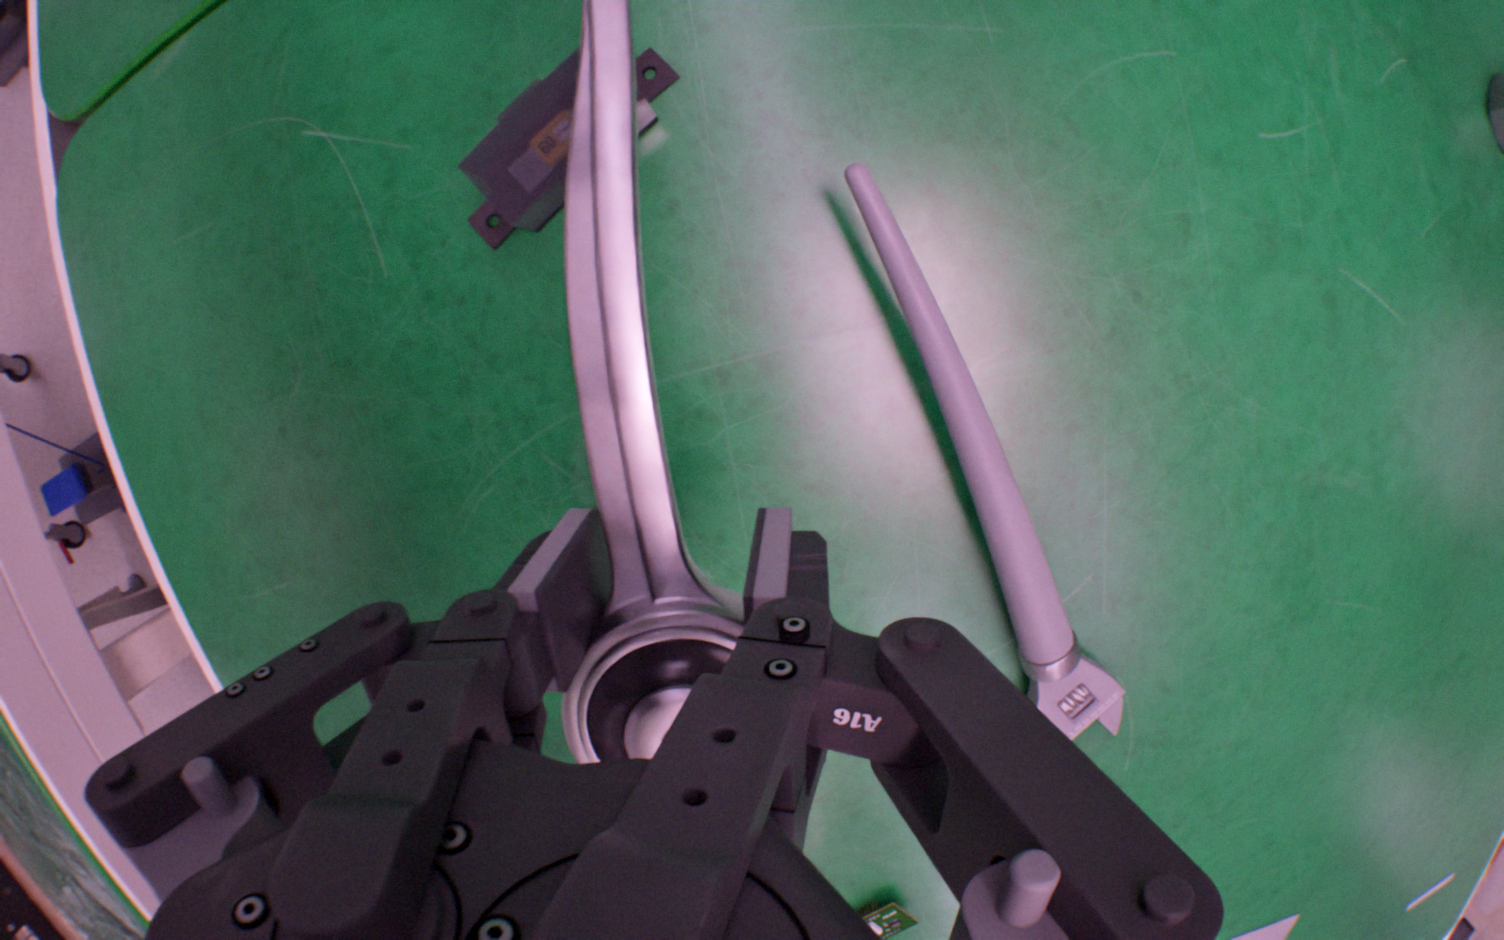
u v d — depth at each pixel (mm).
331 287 229
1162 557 250
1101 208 216
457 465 247
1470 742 286
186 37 199
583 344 125
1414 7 177
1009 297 226
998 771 62
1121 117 206
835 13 202
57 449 1105
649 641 123
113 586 1193
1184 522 246
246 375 239
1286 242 214
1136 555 250
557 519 251
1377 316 219
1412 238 208
